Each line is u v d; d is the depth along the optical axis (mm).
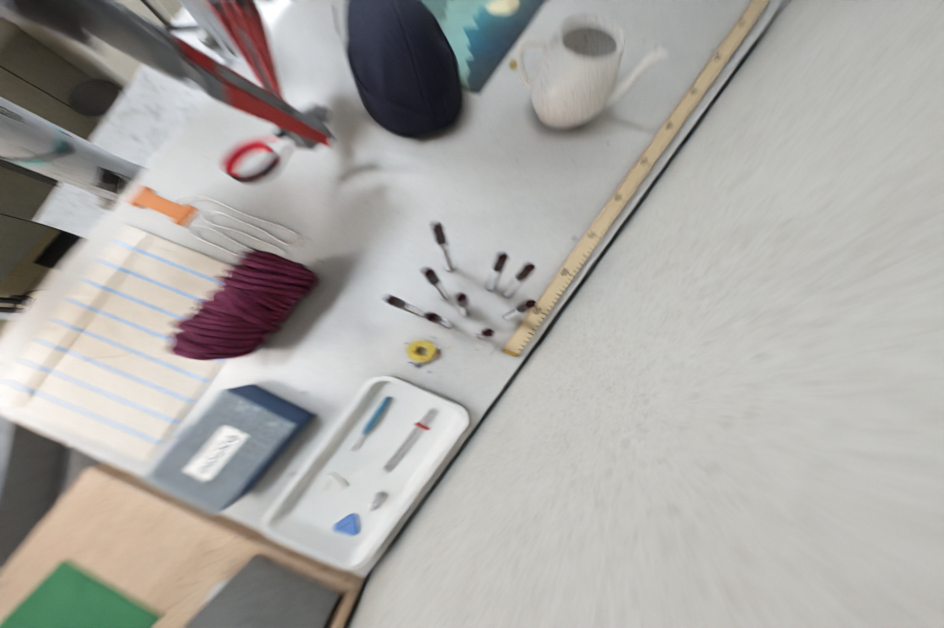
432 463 279
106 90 1000
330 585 293
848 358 64
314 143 249
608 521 91
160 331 308
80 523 295
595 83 265
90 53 810
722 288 116
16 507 428
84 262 314
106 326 308
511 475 174
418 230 320
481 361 310
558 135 330
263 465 273
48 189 1093
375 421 291
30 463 438
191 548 294
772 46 293
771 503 59
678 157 337
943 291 57
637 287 193
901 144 87
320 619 262
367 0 232
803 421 63
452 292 315
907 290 62
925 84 94
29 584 290
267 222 317
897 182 80
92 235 316
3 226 1058
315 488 296
